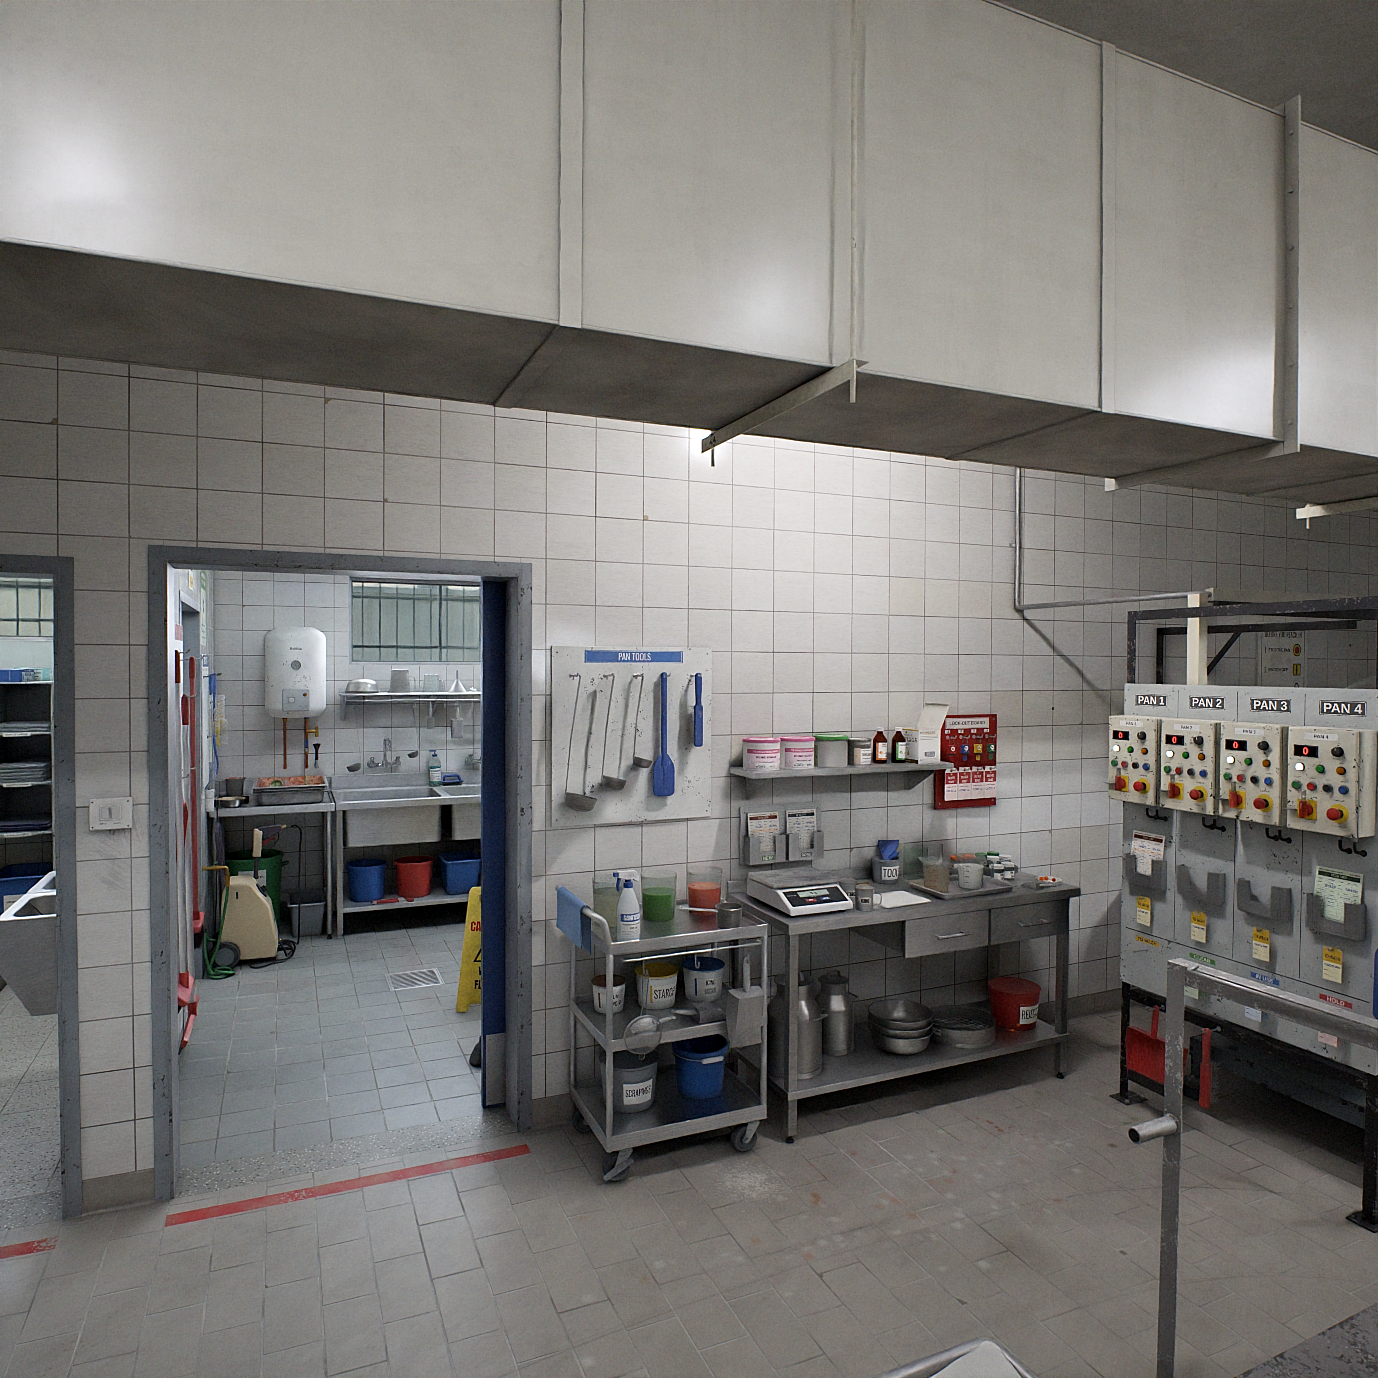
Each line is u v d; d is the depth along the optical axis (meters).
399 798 6.664
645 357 1.644
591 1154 3.364
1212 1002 3.417
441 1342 2.410
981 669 4.386
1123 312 1.985
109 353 1.622
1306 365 2.234
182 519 3.031
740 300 1.613
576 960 3.605
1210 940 3.425
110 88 1.226
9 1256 2.730
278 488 3.146
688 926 3.424
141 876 3.001
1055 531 4.559
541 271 1.471
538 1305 2.557
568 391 1.852
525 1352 2.378
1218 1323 2.480
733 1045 3.257
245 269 1.299
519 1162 3.305
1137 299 2.001
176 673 3.495
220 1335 2.423
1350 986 2.965
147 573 2.993
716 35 1.584
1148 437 2.186
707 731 3.796
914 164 1.753
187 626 5.151
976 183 1.815
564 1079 3.593
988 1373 1.788
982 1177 3.215
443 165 1.405
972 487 4.346
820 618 4.022
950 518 4.297
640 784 3.681
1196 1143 3.439
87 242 1.222
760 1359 2.358
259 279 1.305
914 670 4.229
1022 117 1.861
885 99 1.725
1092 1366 2.330
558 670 3.538
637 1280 2.666
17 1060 4.100
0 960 3.244
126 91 1.234
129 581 2.974
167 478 3.011
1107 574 4.706
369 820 6.095
